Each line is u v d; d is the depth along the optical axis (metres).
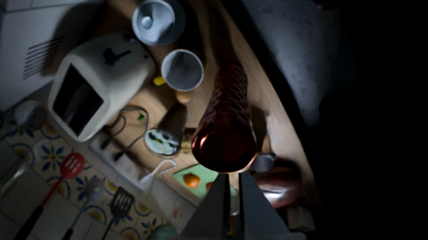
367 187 0.391
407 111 1.162
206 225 0.070
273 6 0.454
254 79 0.423
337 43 0.484
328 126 0.693
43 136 0.381
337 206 1.528
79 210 0.402
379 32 0.854
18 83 0.248
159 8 0.278
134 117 0.542
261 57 1.163
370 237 1.095
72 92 0.352
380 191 0.328
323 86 0.590
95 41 0.265
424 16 0.645
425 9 0.613
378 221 1.110
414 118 1.183
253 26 0.872
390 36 0.841
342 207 1.481
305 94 0.623
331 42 0.487
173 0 0.310
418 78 0.946
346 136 0.461
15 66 0.204
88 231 0.394
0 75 0.177
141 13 0.283
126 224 0.516
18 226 0.229
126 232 0.500
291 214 0.728
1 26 0.120
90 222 0.414
